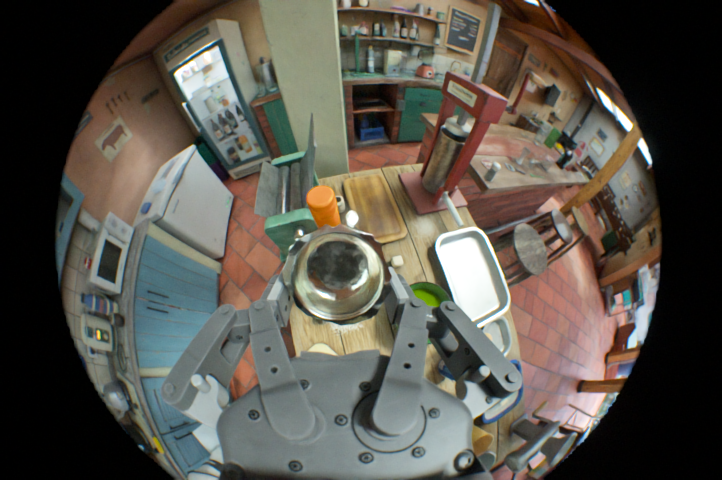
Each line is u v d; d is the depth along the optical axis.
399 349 0.053
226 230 1.480
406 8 0.684
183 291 0.802
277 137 1.552
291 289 0.093
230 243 1.467
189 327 0.747
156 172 0.908
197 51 0.404
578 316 0.904
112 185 0.372
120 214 0.499
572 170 0.680
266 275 1.330
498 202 1.021
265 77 1.140
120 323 0.241
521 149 0.687
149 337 0.392
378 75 1.246
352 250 0.130
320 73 0.348
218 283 1.282
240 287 1.279
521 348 0.945
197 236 1.040
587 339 0.697
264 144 1.592
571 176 0.649
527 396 0.684
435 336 0.080
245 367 0.982
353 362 0.053
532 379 0.764
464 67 1.373
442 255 0.477
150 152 0.769
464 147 0.335
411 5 0.634
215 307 1.101
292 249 0.091
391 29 0.973
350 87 1.266
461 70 1.427
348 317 0.099
